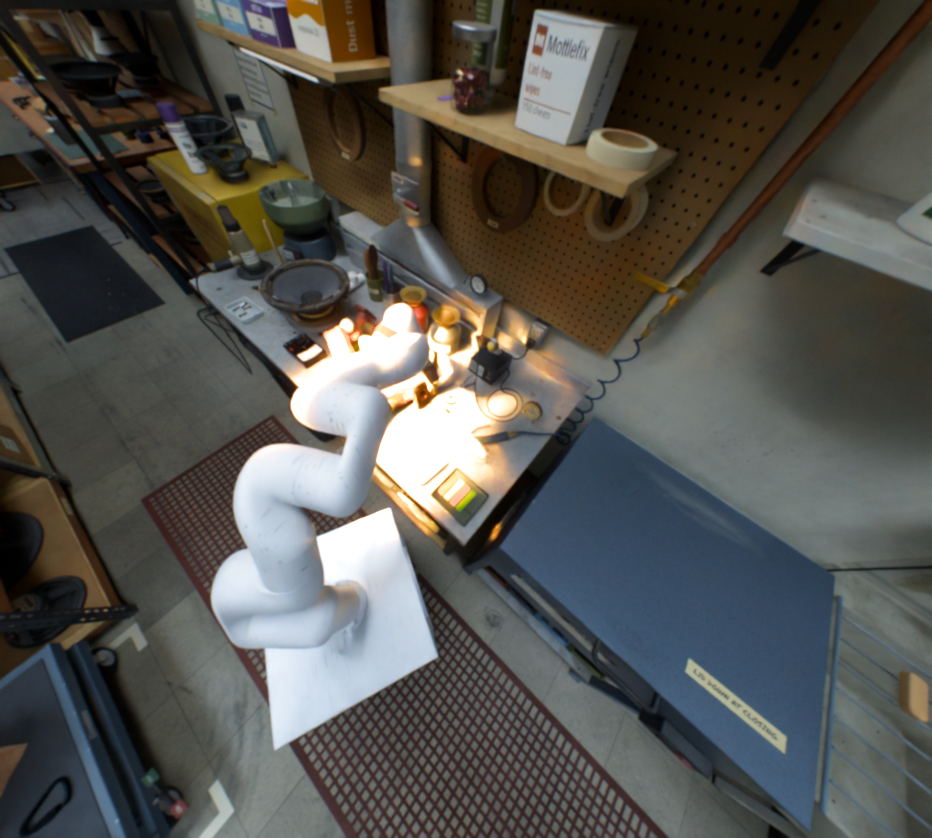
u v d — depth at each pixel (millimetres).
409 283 1154
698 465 959
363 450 401
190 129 1311
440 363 1059
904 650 756
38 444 1618
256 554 386
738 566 755
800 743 584
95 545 1451
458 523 788
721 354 723
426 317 1102
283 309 981
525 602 1311
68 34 2278
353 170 1130
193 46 1291
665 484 862
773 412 726
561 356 1056
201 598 1373
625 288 747
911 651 749
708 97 484
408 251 1037
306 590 443
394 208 1111
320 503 382
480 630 1394
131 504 1563
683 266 666
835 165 462
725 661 646
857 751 868
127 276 2504
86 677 1069
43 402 1832
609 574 721
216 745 1134
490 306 976
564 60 441
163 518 1537
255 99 1301
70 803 847
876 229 373
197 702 1191
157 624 1311
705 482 982
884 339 538
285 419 1905
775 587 735
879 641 741
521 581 819
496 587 1347
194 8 1204
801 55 411
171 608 1344
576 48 425
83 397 1872
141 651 1259
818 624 699
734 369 725
